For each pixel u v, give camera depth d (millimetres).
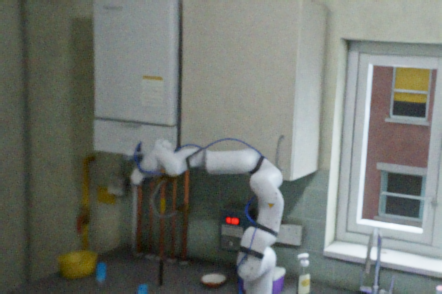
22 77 2891
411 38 2259
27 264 3061
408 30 2258
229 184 2609
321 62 2343
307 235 2515
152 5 2279
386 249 2546
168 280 2454
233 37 2158
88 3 2728
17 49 2849
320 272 2518
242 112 2188
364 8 2304
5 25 2777
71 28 2779
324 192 2461
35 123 2925
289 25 2078
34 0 2822
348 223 2615
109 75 2389
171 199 2722
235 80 2179
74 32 2776
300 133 2201
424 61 2404
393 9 2267
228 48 2171
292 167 2165
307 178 2478
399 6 2258
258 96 2157
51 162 2928
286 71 2106
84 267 2428
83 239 2851
